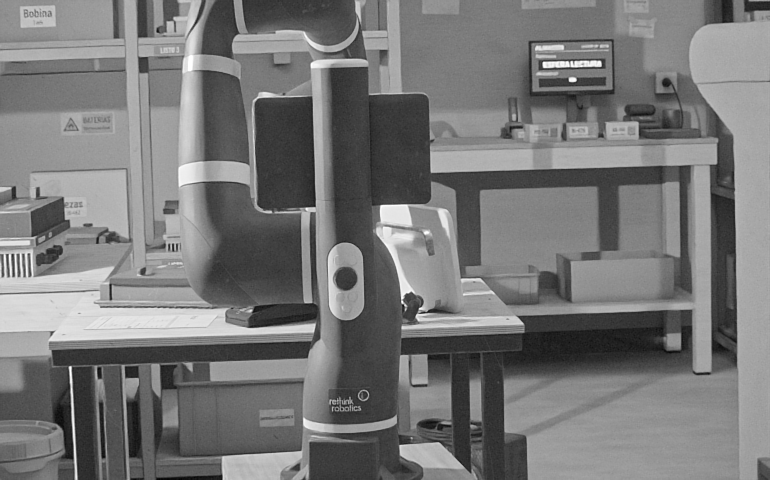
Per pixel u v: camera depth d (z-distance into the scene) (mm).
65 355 2936
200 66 2686
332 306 2579
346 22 2764
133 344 2937
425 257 3093
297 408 5238
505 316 3067
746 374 4135
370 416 2579
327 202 2576
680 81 7300
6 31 5106
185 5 5354
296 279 2637
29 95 6641
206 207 2652
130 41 5071
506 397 6515
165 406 6512
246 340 2949
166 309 3262
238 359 2955
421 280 3101
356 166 2570
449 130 7261
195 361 2951
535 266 7338
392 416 2612
